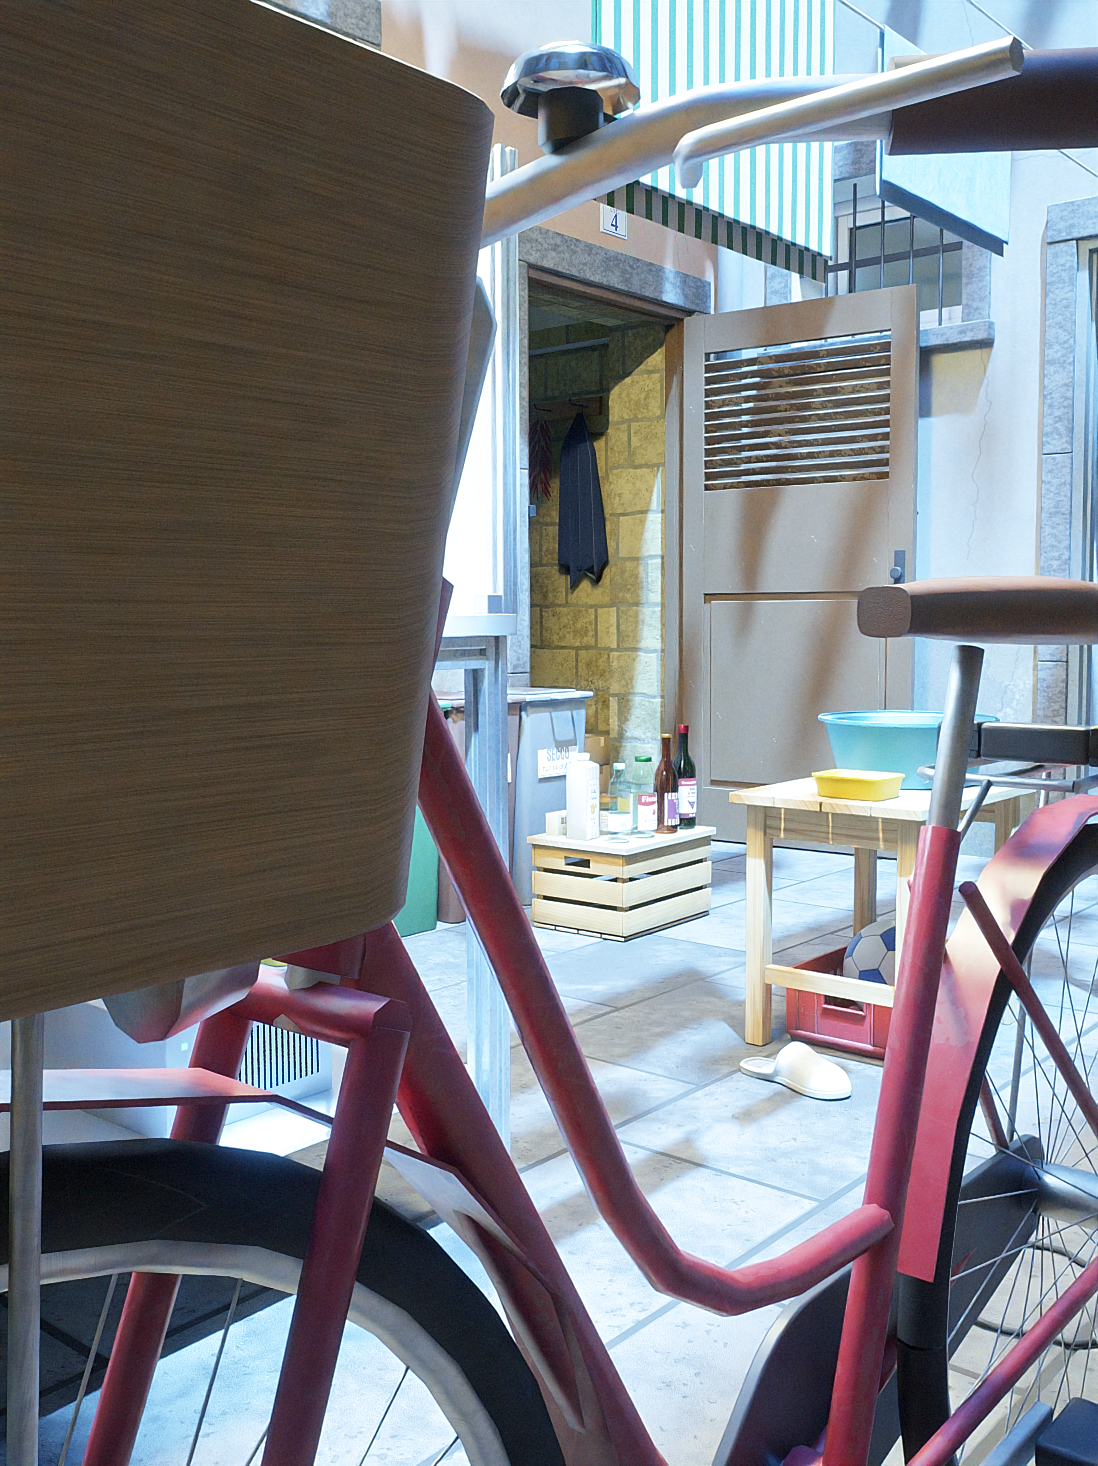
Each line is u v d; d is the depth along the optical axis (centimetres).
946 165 187.3
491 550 190.1
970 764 120.3
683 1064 274.6
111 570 30.9
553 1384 69.9
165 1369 164.0
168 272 31.1
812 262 163.3
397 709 38.3
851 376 499.2
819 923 398.8
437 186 36.8
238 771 34.4
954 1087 101.9
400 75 35.4
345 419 35.5
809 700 515.0
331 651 36.1
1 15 27.5
